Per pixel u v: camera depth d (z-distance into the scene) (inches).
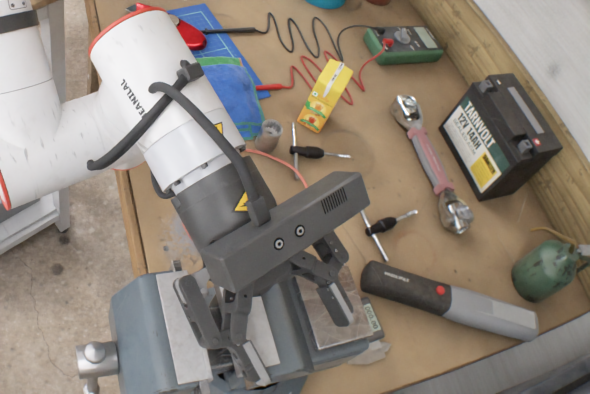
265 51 36.30
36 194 19.37
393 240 27.52
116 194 69.03
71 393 53.03
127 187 28.79
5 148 18.62
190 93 16.32
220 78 32.51
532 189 30.00
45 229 65.19
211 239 15.53
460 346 23.64
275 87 33.75
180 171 15.89
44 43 40.68
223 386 21.01
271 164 30.33
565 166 27.22
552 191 28.30
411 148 31.73
